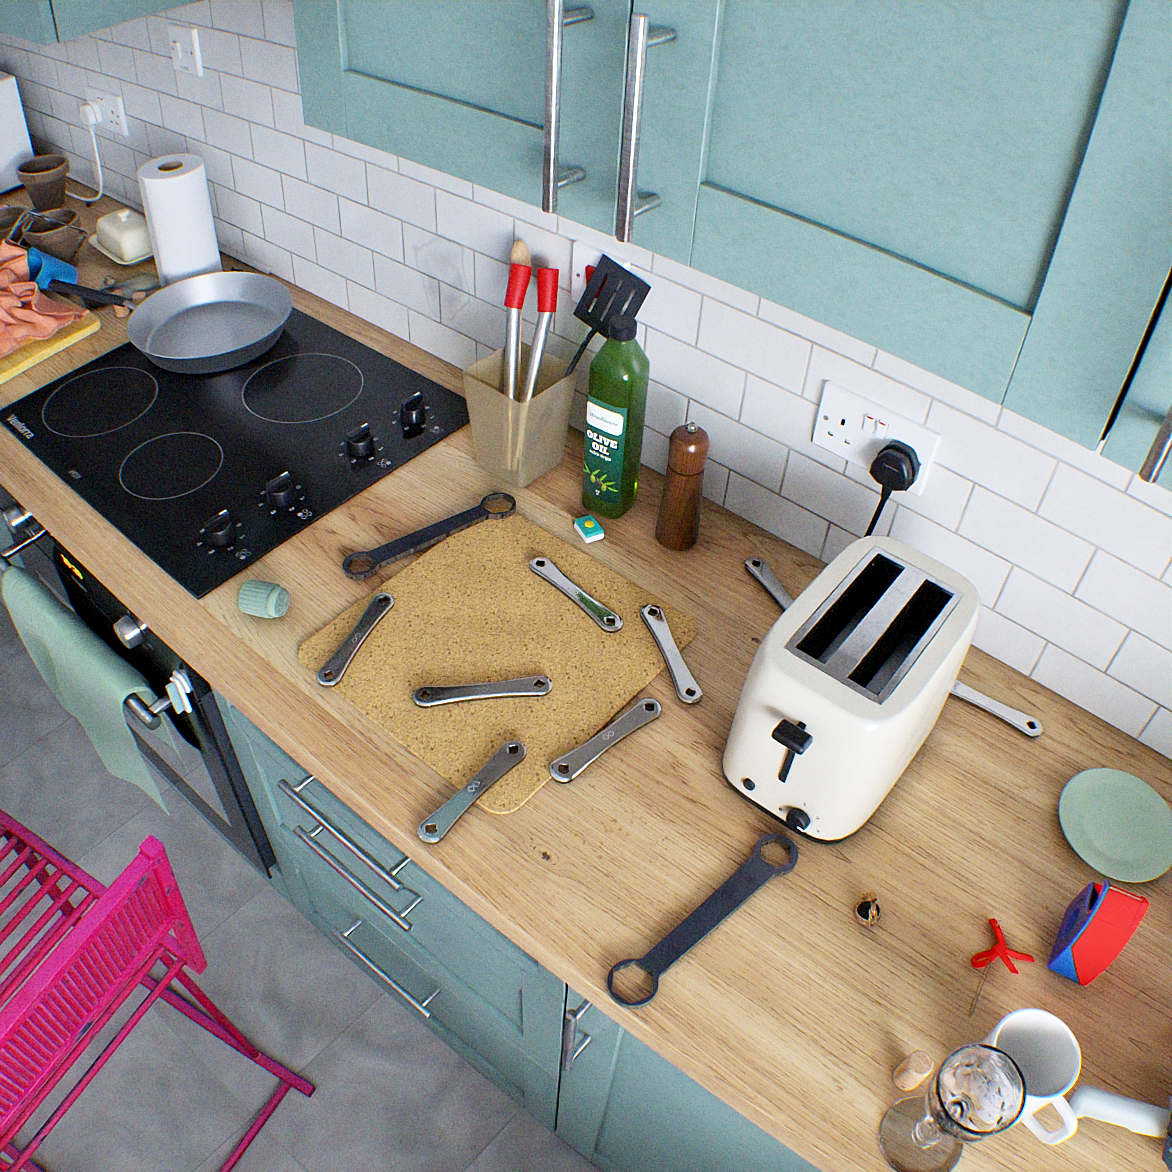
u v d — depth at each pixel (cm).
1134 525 95.7
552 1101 133.6
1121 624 102.8
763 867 95.7
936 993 87.4
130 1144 150.3
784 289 70.7
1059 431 62.4
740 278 72.6
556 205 75.2
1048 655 111.7
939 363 65.8
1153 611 99.2
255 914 184.0
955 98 55.4
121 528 125.1
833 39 58.1
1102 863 95.9
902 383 105.6
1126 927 81.0
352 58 86.1
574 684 111.3
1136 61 46.6
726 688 112.4
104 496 129.3
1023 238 57.7
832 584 97.6
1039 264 57.9
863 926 92.3
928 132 57.8
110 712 134.2
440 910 113.6
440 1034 153.7
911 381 104.7
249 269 175.3
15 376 150.1
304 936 181.6
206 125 162.5
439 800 100.4
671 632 117.4
